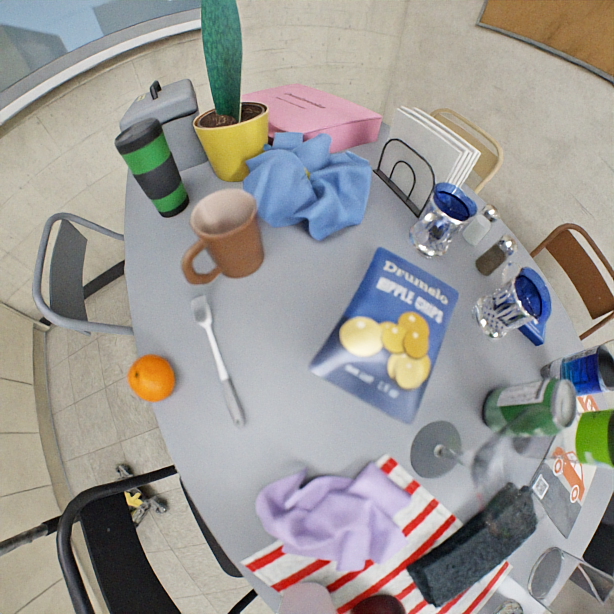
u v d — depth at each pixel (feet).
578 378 0.553
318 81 2.535
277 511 0.614
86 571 1.189
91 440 2.524
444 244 0.995
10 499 0.928
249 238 0.829
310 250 1.095
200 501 0.639
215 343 0.879
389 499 0.621
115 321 3.438
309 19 1.546
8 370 1.846
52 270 1.081
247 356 0.887
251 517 0.626
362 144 1.551
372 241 1.127
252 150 1.138
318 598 0.387
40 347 2.967
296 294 0.999
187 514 2.243
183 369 0.856
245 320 0.948
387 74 2.677
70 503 0.486
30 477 1.381
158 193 1.007
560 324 0.945
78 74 0.930
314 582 0.487
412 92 2.678
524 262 1.129
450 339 0.920
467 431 0.750
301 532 0.558
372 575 0.493
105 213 2.658
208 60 0.756
